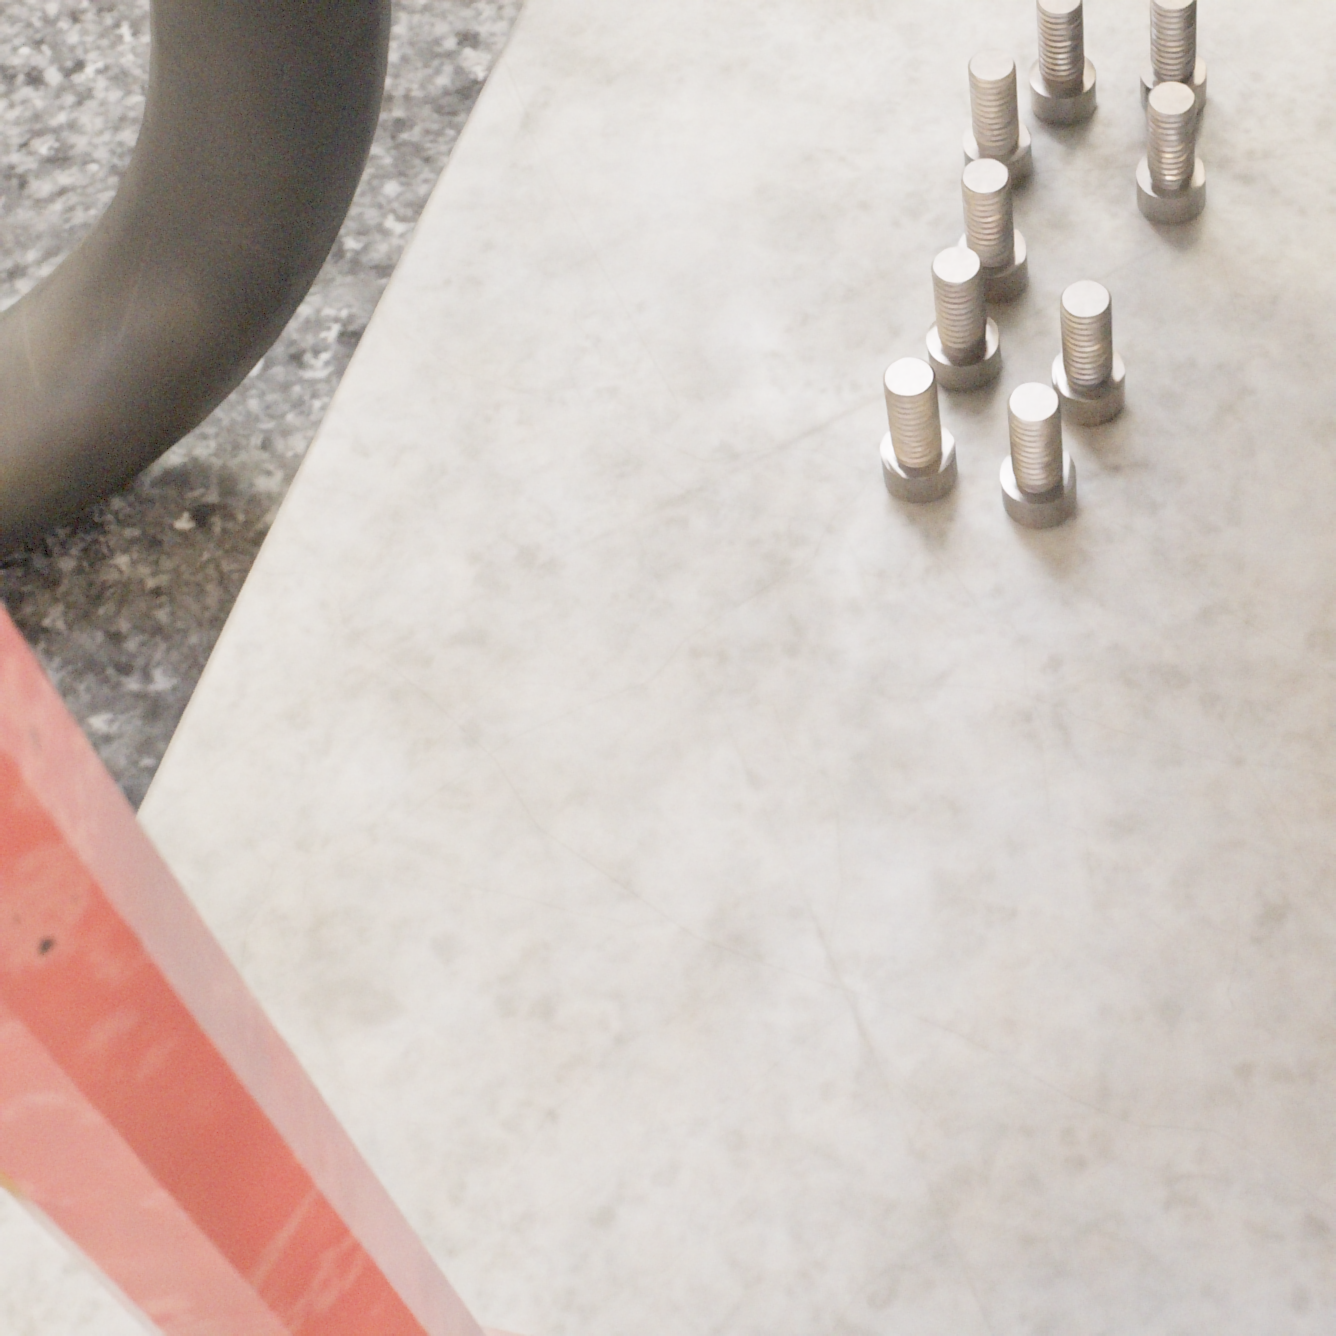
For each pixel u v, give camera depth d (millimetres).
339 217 829
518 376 422
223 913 363
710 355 425
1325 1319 327
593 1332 327
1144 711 383
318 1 737
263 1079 204
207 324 833
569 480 409
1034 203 444
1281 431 414
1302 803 373
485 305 432
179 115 778
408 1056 350
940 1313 328
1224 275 434
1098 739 380
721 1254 333
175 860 369
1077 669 387
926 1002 355
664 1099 346
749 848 370
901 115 457
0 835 159
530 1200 338
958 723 382
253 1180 205
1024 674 387
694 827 372
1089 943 360
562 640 391
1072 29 440
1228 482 408
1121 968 358
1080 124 455
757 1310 329
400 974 358
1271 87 460
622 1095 347
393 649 390
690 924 362
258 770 378
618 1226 336
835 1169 340
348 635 392
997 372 420
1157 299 431
